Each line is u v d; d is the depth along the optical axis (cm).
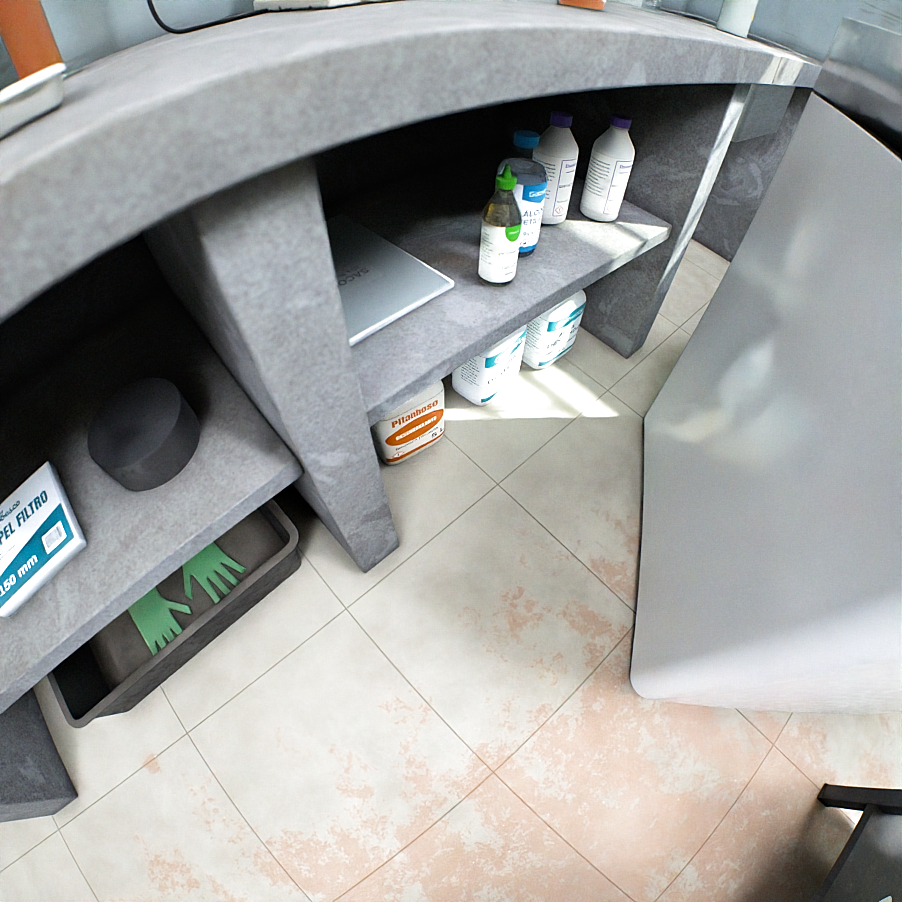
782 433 49.0
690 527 72.4
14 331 57.1
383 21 25.3
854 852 47.5
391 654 86.6
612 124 70.2
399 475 107.4
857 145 33.0
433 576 95.2
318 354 42.8
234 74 17.4
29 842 56.8
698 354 82.1
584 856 66.0
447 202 89.3
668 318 139.6
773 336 53.7
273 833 67.0
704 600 60.9
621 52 33.1
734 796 69.9
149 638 84.2
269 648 86.1
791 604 40.3
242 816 68.2
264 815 68.7
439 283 71.6
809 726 75.7
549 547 98.8
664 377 125.6
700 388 78.9
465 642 88.2
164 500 52.4
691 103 66.6
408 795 72.6
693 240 169.0
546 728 79.4
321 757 75.6
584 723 79.7
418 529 100.6
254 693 81.1
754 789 70.1
